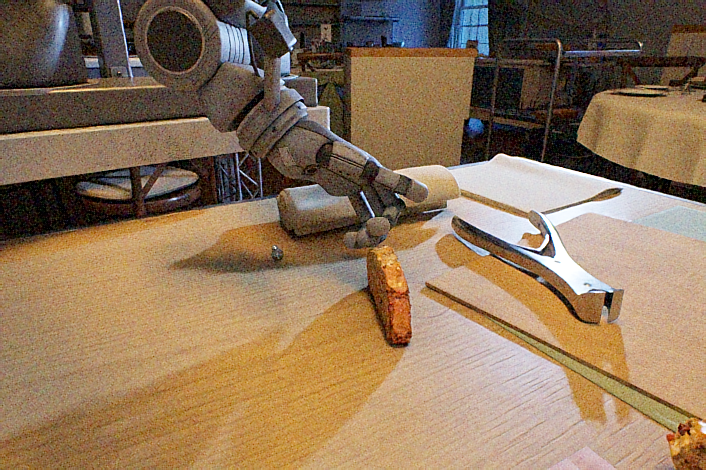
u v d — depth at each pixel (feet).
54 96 1.578
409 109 8.153
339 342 1.097
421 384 0.963
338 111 11.696
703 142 4.447
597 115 6.040
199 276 1.404
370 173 1.249
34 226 8.607
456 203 2.050
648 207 2.007
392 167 8.527
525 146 10.258
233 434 0.839
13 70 1.517
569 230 1.718
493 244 1.489
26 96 1.532
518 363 1.028
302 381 0.971
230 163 3.334
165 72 1.181
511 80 15.938
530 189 2.202
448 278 1.365
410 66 7.884
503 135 17.226
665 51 16.321
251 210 1.957
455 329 1.148
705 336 1.100
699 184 4.467
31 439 0.829
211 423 0.863
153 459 0.789
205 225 1.795
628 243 1.608
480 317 1.199
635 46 17.130
